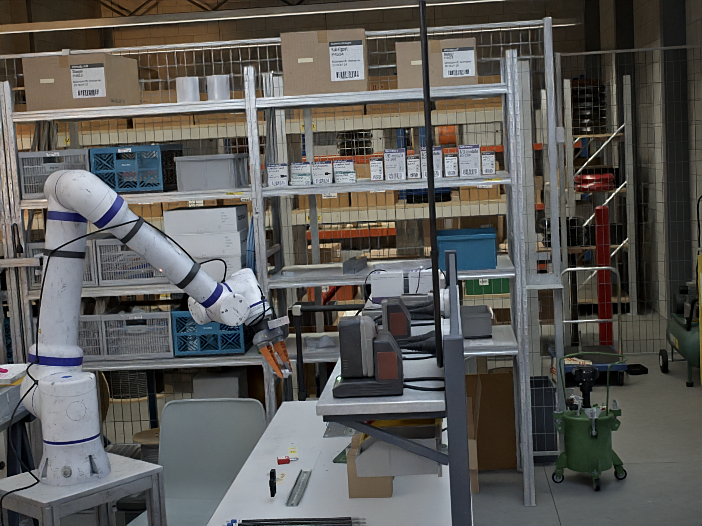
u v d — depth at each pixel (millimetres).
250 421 4295
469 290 7821
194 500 4310
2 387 4341
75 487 3050
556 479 5752
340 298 7899
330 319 6355
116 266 5791
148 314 5500
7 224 5498
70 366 3265
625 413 7087
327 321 6363
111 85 5458
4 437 5549
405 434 2355
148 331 5568
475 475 5661
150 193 5425
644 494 5508
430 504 2774
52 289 3254
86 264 5514
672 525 5062
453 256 3734
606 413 5635
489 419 6035
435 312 2156
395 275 3486
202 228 5430
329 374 6783
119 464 3252
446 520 2652
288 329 6027
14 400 4212
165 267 3283
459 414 2170
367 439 2363
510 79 5216
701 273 7167
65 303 3261
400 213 7768
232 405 4324
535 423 6042
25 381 3319
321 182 5407
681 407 7161
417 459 2254
